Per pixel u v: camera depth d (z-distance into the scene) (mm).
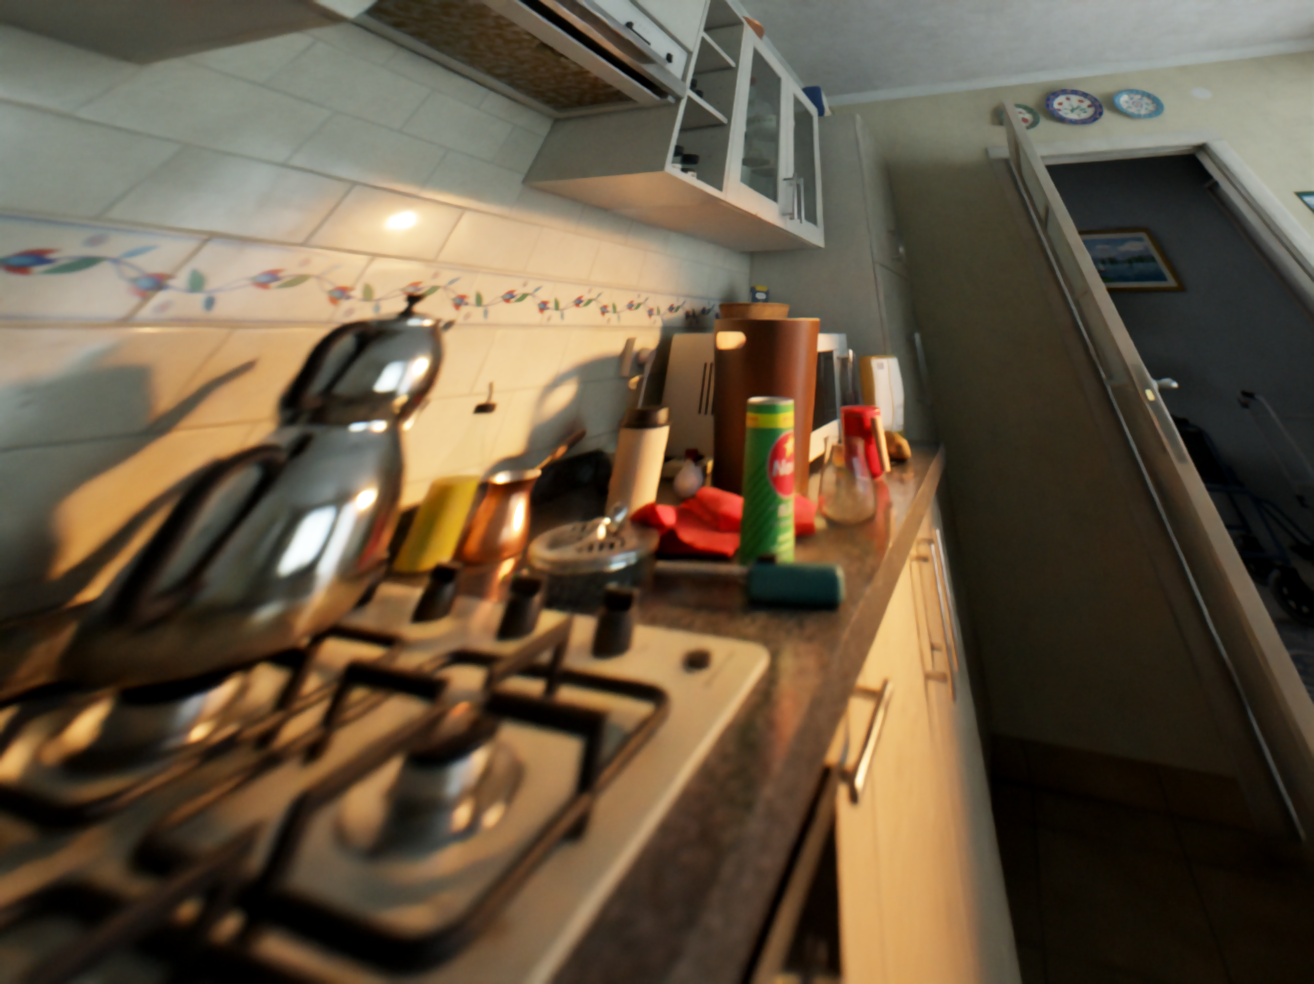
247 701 334
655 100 958
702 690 349
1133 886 1000
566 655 355
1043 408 1769
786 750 307
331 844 244
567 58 819
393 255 682
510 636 407
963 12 2376
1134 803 1169
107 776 282
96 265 450
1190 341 2987
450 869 233
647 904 224
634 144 917
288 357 552
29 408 399
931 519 986
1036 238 2219
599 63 826
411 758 269
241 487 372
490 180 859
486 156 865
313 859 237
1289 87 2464
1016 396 1816
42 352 412
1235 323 2996
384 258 670
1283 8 2350
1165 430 1093
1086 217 3713
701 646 398
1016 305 2045
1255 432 2623
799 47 2666
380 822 251
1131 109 2597
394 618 437
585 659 382
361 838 244
